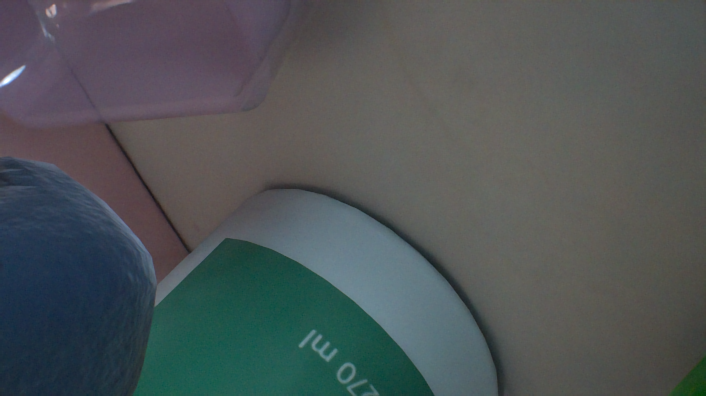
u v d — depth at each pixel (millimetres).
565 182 164
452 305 193
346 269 189
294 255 190
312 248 191
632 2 138
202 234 239
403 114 177
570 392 195
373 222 195
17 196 69
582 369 189
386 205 194
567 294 179
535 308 186
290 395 176
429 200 186
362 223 194
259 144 206
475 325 195
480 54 159
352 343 182
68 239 67
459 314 193
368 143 187
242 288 186
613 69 146
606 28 143
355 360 182
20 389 66
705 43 135
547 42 150
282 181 209
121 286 68
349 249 191
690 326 166
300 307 183
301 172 203
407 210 191
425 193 186
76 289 66
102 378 70
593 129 155
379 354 184
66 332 66
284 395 175
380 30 169
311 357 179
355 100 182
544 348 192
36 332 65
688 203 152
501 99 162
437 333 190
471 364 194
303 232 194
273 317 182
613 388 187
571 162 161
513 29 153
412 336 188
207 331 181
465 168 176
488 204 178
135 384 74
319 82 185
